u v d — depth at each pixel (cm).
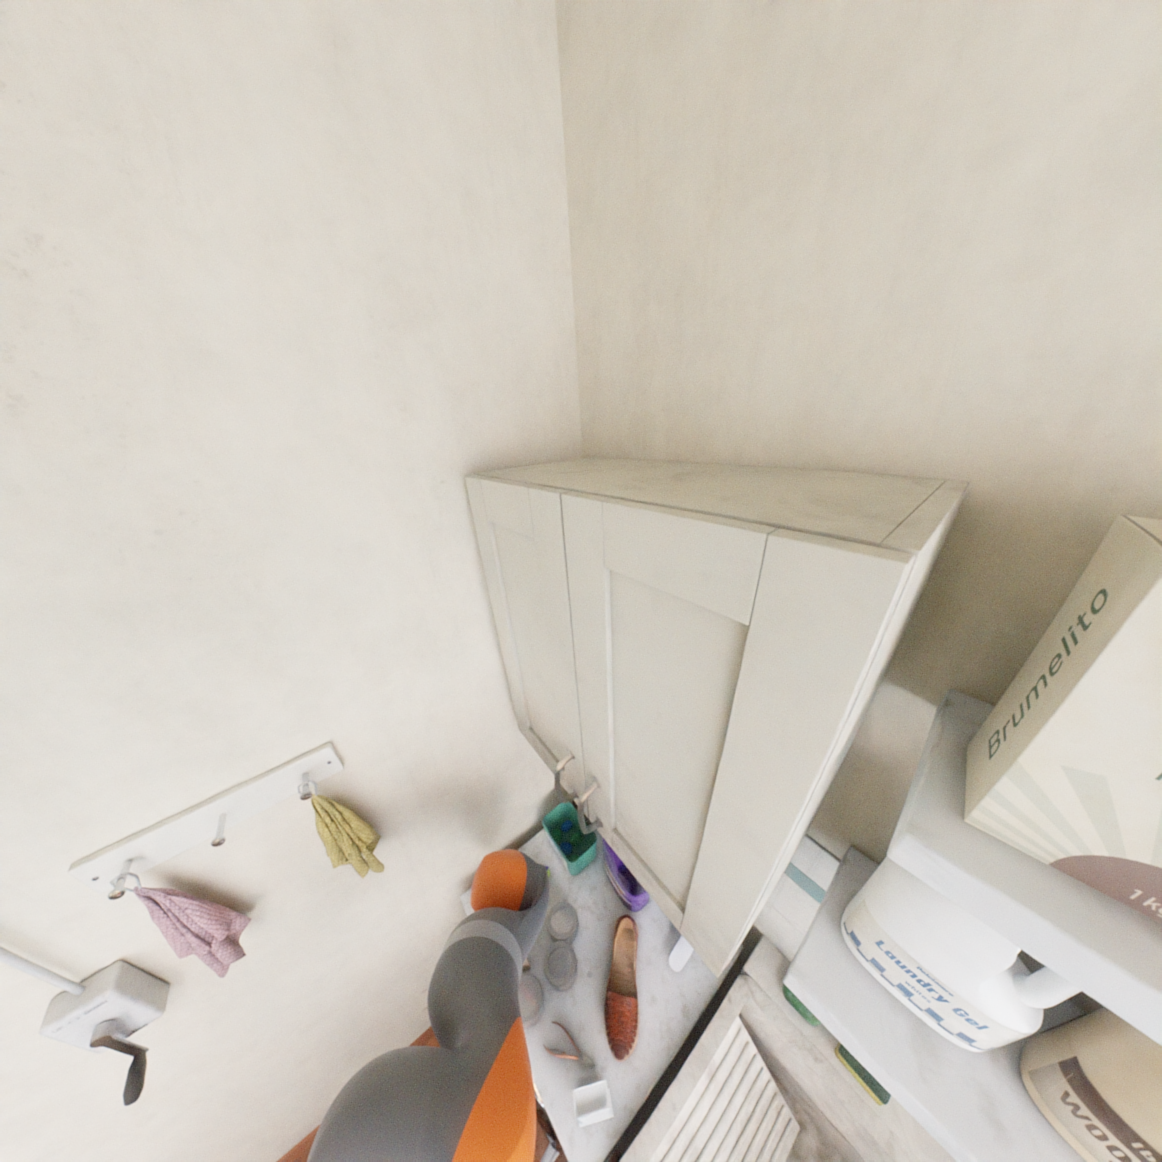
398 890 85.7
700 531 24.1
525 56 45.7
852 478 34.7
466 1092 30.9
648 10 36.9
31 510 32.9
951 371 30.1
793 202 34.5
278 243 38.2
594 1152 56.4
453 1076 31.9
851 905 43.5
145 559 40.1
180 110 29.8
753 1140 62.3
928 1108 30.4
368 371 48.4
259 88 32.5
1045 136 21.0
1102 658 17.1
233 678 50.0
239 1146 78.7
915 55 24.0
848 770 51.4
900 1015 36.7
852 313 34.2
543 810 116.1
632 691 39.6
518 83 46.5
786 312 38.8
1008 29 20.0
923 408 32.5
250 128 33.3
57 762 39.9
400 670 66.9
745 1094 65.7
